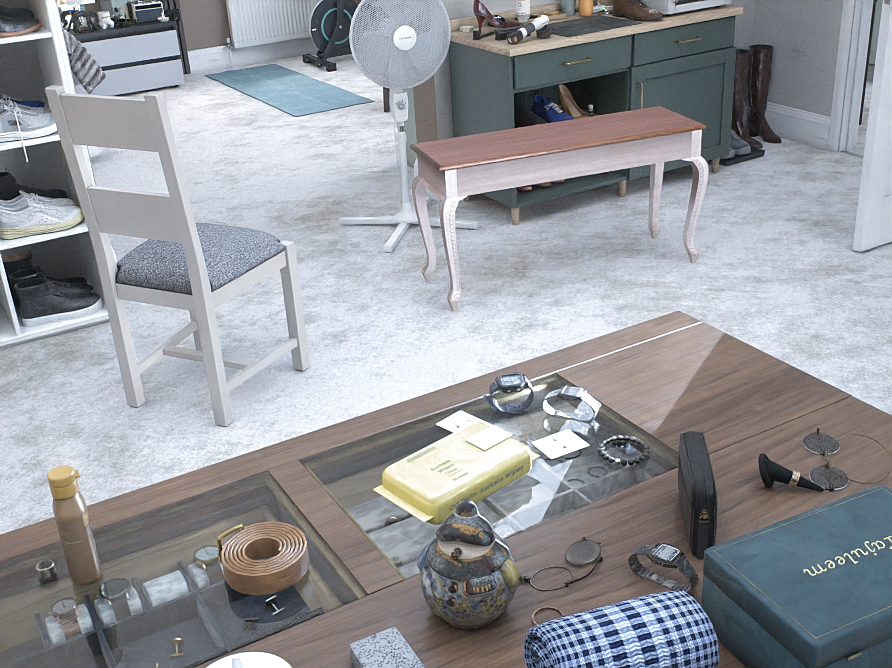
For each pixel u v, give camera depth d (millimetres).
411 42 4373
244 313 4099
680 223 4705
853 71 5337
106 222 3156
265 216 5115
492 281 4241
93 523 1337
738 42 5770
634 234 4617
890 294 3916
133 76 7639
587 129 4082
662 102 4928
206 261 3205
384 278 4333
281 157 6020
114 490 3036
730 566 1045
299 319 3550
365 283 4297
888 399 3243
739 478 1344
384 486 1333
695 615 1000
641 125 4088
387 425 1512
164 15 7994
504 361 3613
